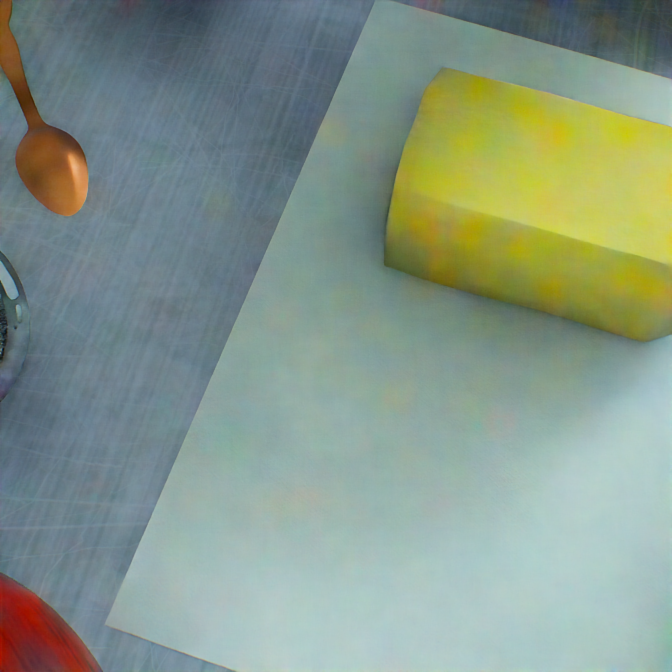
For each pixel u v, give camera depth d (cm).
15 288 42.4
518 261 40.5
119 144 45.9
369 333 41.9
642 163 41.1
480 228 39.8
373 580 37.3
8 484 38.5
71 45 48.4
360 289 42.9
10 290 42.3
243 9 49.8
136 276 42.8
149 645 36.0
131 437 39.6
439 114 41.9
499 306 42.7
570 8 50.7
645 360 41.8
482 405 40.6
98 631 36.1
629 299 40.2
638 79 48.7
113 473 38.9
